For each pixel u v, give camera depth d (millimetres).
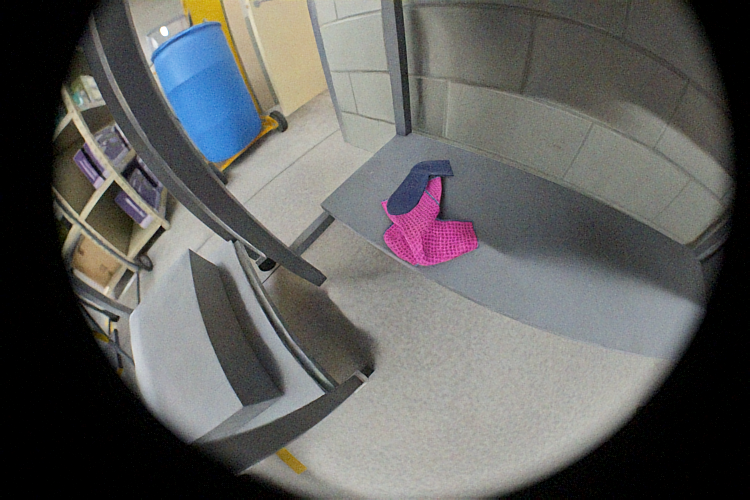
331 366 311
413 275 494
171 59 433
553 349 252
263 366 172
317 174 853
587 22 177
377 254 553
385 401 242
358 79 664
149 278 384
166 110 111
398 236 342
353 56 601
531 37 278
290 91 1394
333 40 596
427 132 643
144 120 88
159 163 190
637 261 182
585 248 259
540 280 247
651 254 169
